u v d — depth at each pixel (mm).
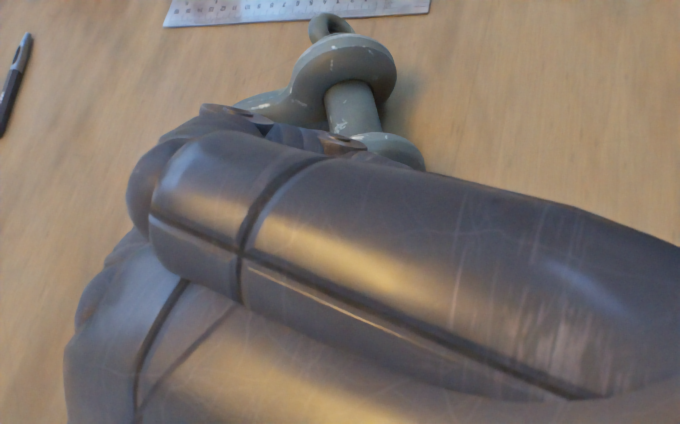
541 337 51
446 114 346
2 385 359
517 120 331
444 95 352
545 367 51
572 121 321
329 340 61
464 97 348
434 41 371
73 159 423
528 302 52
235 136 72
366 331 58
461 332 54
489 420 53
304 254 60
